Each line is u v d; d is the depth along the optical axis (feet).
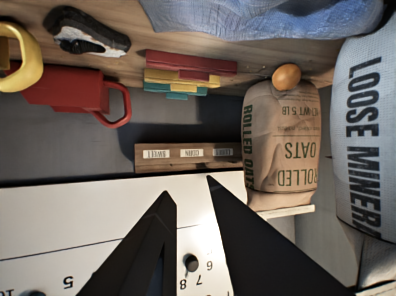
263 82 1.466
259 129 1.433
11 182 1.500
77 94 1.229
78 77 1.229
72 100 1.223
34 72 0.782
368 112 0.687
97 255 1.653
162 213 0.221
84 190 1.607
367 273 0.713
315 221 2.187
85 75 1.241
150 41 0.939
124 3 0.689
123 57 1.118
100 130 1.689
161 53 1.032
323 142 2.073
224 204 0.176
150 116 1.828
